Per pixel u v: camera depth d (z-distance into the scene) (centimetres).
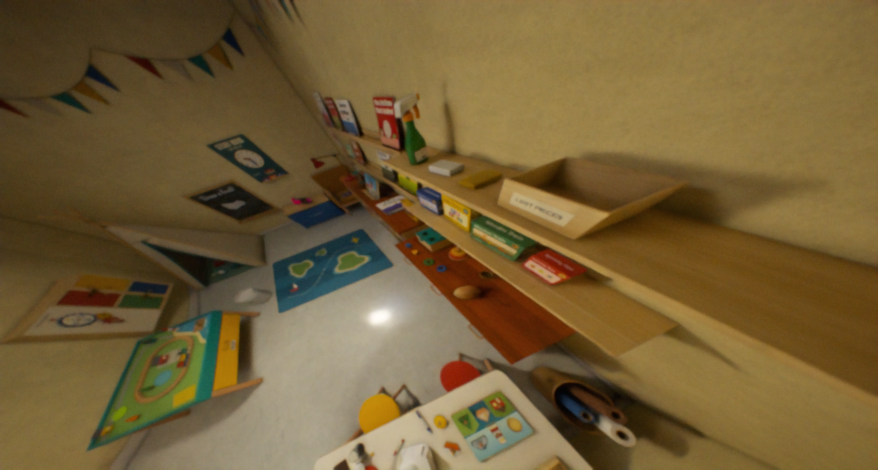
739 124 21.3
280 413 141.8
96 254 217.7
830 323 19.0
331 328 180.4
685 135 24.8
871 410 30.6
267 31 123.3
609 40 23.9
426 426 85.9
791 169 20.9
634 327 47.3
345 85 92.6
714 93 21.1
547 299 56.1
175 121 174.9
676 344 51.7
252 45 155.9
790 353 18.2
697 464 66.5
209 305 236.1
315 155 249.4
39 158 162.1
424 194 86.9
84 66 135.2
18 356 123.9
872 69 15.2
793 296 21.0
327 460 85.9
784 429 45.2
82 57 132.1
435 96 53.1
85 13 120.4
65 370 134.3
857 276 21.0
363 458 83.9
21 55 123.6
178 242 213.6
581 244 30.9
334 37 69.9
